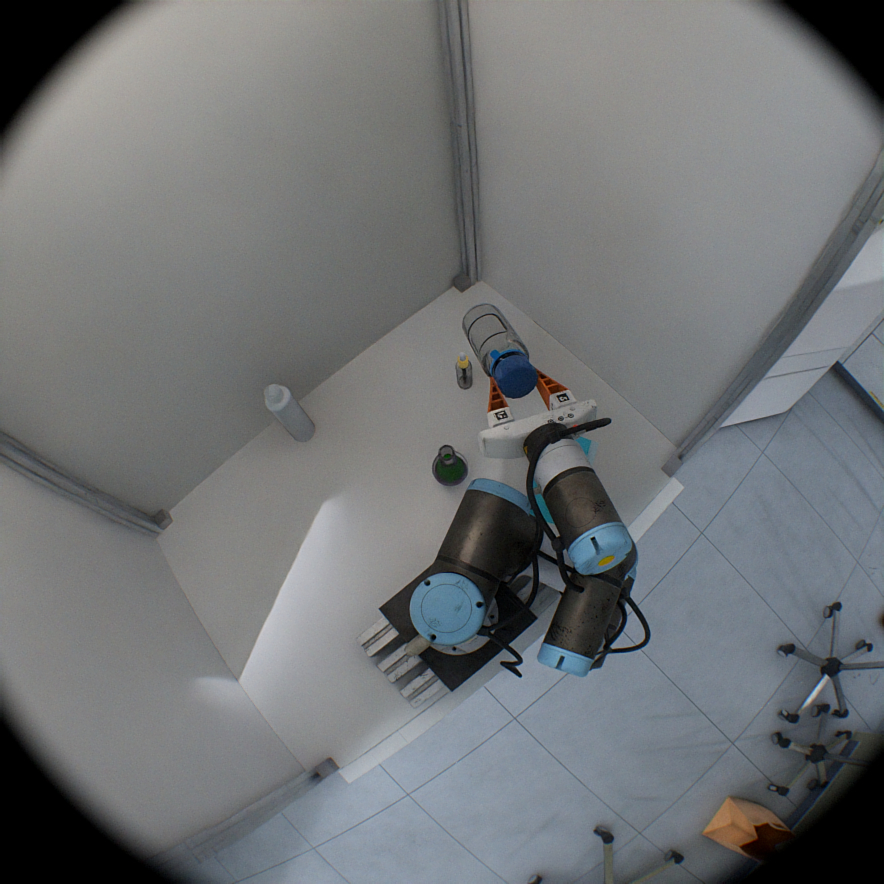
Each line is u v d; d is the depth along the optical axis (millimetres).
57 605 415
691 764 1170
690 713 1256
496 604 706
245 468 905
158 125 385
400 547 822
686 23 302
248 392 833
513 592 733
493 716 1328
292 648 753
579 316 855
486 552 573
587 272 749
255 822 392
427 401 938
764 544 1472
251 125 474
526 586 741
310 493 875
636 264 642
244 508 870
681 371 715
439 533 828
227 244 586
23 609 345
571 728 1287
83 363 522
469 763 1261
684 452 809
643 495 828
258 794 486
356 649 750
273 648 754
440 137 700
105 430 625
